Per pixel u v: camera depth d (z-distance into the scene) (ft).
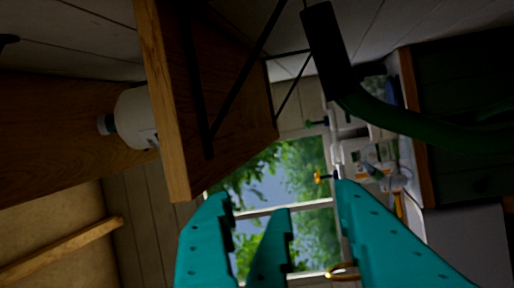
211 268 0.428
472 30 5.133
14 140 2.639
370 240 0.426
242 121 2.781
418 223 7.223
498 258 5.795
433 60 5.547
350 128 7.170
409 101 5.557
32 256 6.112
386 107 1.667
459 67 5.520
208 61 2.187
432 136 1.651
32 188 2.723
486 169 5.569
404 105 5.721
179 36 1.790
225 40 2.683
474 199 5.610
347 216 0.489
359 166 7.177
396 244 0.416
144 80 4.325
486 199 5.860
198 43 2.059
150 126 2.166
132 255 8.269
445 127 1.647
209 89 2.116
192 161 1.687
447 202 5.647
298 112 7.764
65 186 3.052
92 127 3.526
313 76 7.695
